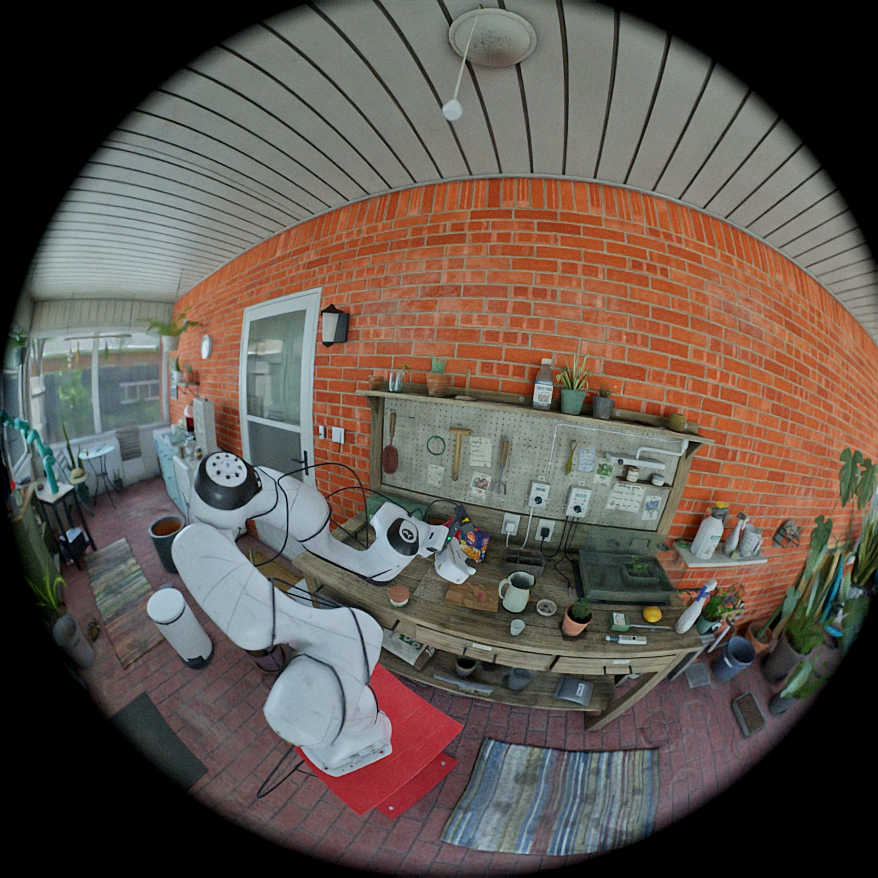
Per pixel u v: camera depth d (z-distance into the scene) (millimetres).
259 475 391
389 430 1224
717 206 495
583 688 748
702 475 850
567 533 1040
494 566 956
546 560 921
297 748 195
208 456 279
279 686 167
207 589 191
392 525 565
